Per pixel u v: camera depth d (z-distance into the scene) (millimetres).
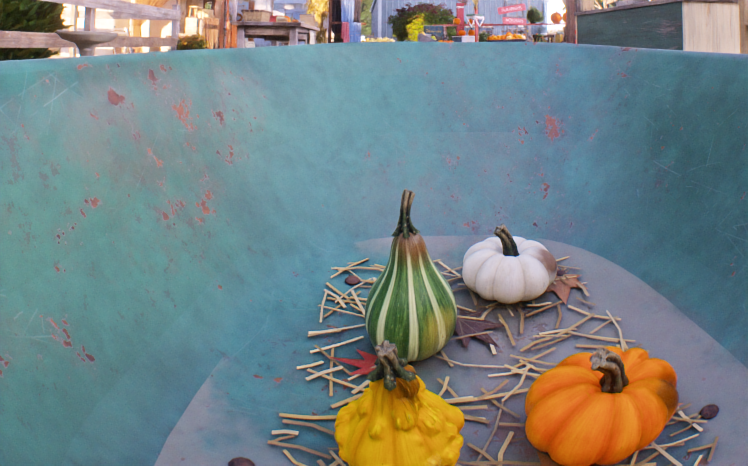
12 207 162
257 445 152
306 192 497
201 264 298
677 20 2042
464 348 264
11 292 128
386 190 540
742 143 289
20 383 87
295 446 153
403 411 130
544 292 332
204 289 281
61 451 68
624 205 407
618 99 528
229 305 287
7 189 164
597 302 301
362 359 255
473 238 470
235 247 352
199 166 381
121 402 136
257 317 295
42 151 205
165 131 353
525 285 309
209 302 273
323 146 578
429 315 244
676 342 201
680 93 419
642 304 272
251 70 579
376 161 580
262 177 465
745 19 1580
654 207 366
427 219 502
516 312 309
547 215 472
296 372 234
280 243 406
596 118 543
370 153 591
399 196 532
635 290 297
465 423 177
